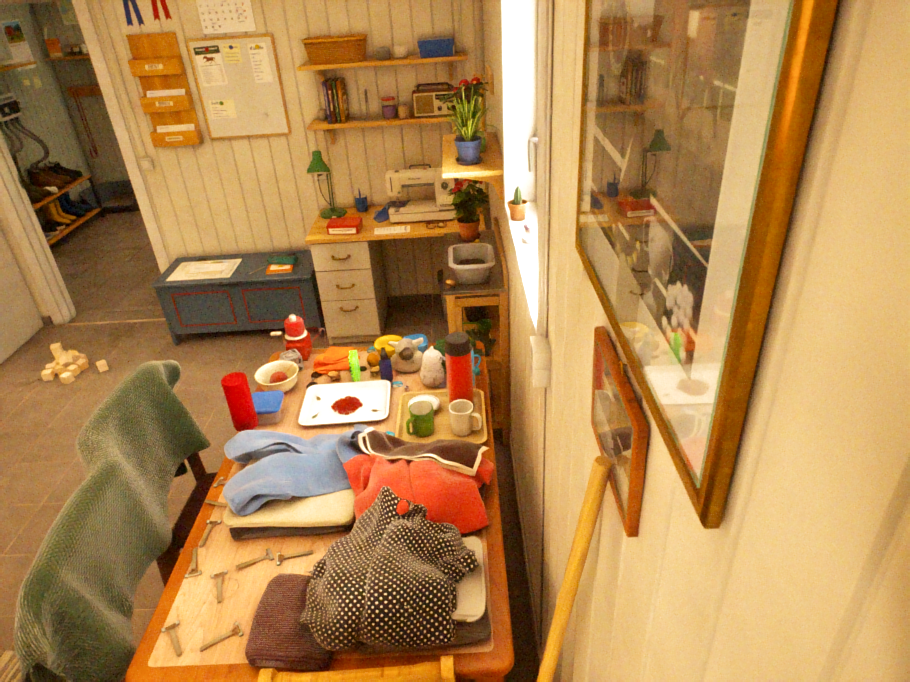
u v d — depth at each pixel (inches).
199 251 166.63
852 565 12.16
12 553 105.21
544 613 74.17
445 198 144.97
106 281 201.75
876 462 11.26
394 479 65.90
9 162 157.71
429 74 144.85
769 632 15.86
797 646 14.48
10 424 137.06
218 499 73.37
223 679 54.40
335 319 153.93
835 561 12.74
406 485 65.76
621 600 32.59
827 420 12.74
